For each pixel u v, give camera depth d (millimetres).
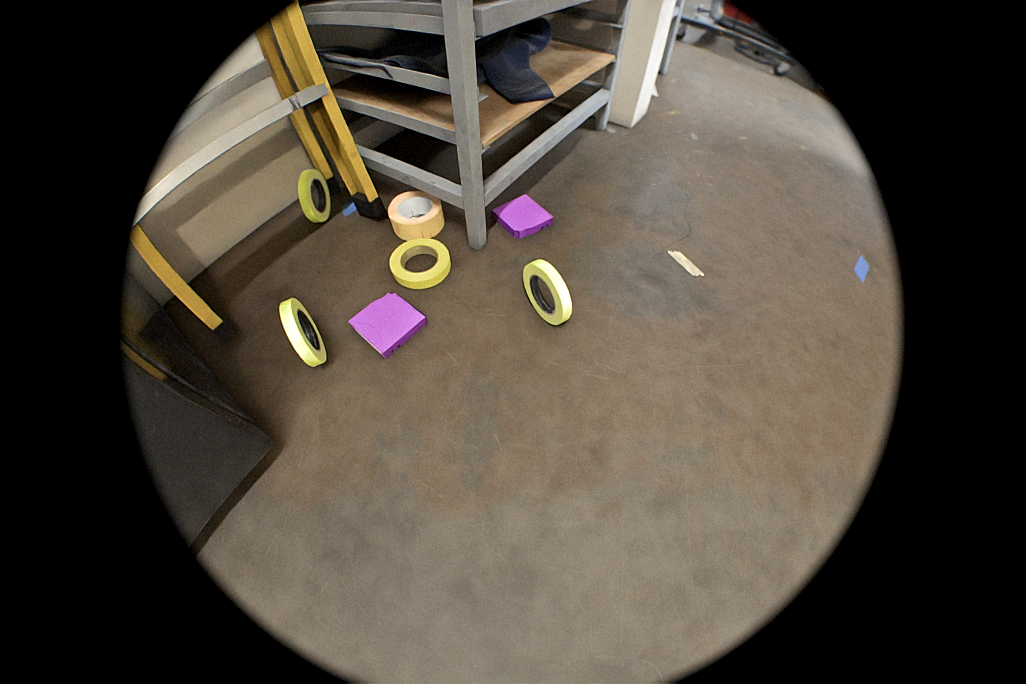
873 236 838
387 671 364
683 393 581
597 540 460
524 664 377
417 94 692
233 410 459
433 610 411
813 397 574
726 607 405
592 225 807
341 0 504
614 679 363
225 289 695
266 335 634
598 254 756
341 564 436
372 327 621
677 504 485
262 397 566
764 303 690
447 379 591
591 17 811
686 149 1012
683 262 747
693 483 501
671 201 864
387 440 533
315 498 482
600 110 1002
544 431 545
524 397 575
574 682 363
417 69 575
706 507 481
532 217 787
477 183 621
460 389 581
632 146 1007
